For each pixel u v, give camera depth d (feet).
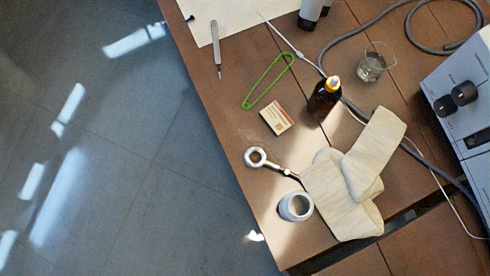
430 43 2.221
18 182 5.050
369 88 2.158
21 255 4.807
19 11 5.730
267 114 2.085
